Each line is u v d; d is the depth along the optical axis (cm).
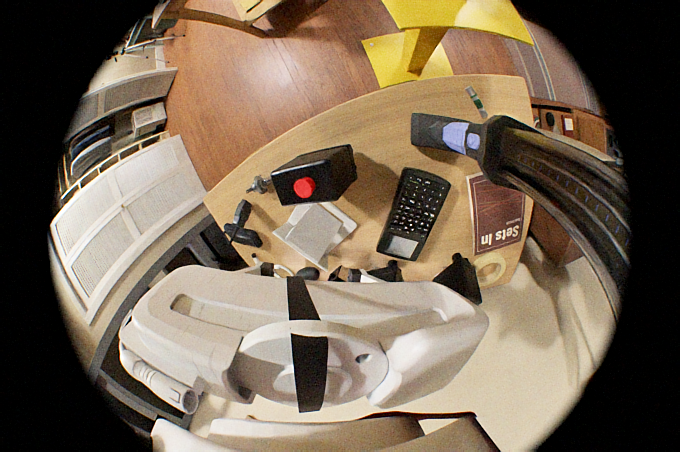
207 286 7.1
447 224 28.6
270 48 62.2
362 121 22.6
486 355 22.4
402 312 7.9
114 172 47.5
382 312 7.8
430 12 8.1
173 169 116.6
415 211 26.9
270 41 58.2
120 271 52.9
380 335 6.3
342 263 42.6
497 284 32.9
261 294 7.9
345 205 32.5
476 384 18.3
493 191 20.7
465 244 29.7
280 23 47.4
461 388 19.6
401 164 25.0
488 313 30.5
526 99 9.4
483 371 19.8
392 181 27.2
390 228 30.2
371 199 30.3
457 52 41.4
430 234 31.0
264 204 37.9
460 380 21.4
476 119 16.4
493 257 27.3
